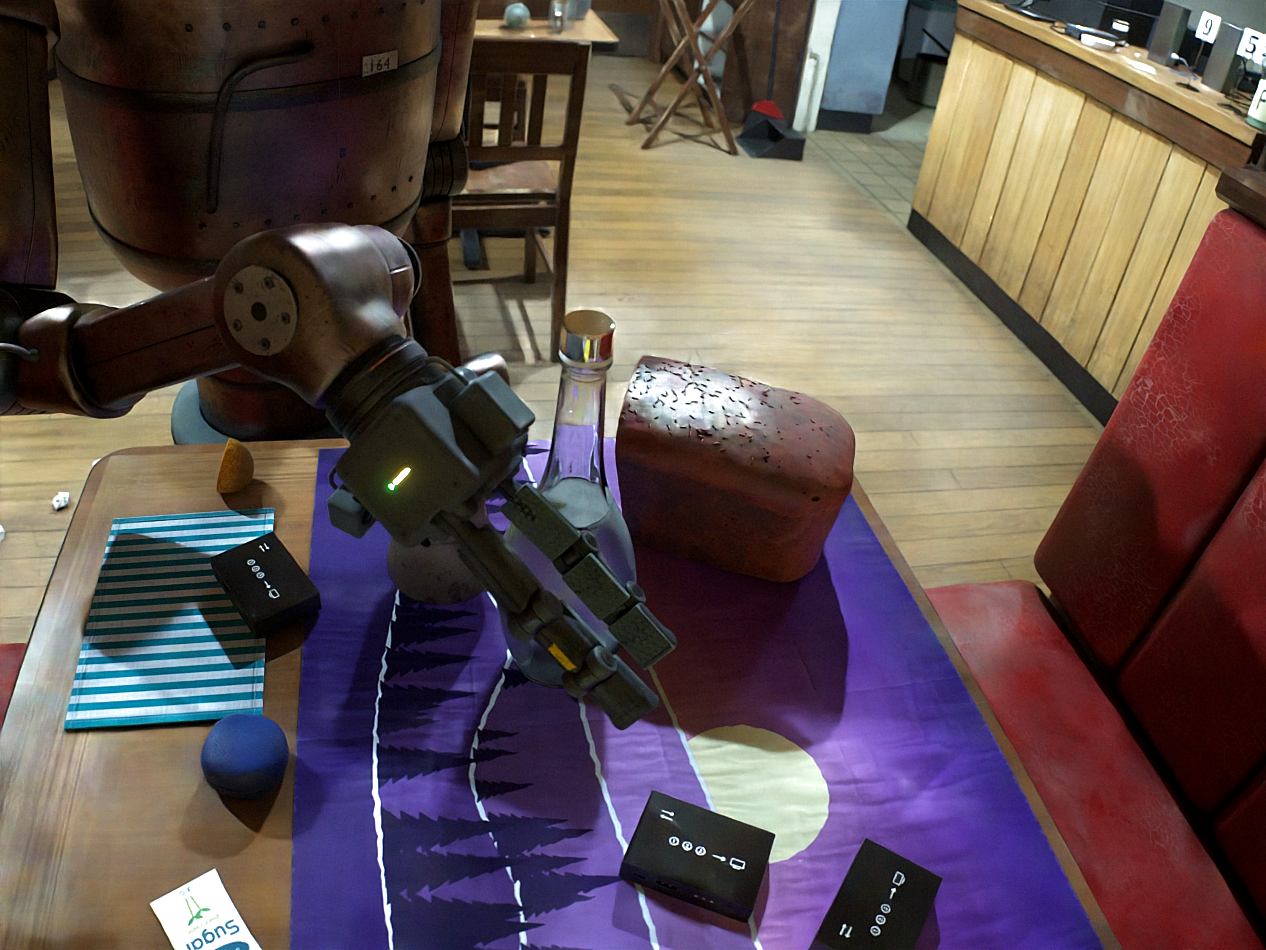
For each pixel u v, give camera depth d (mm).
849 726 650
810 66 4307
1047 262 2713
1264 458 893
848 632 725
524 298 2713
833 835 576
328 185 855
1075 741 1028
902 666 701
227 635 649
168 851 512
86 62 722
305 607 665
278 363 454
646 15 5257
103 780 541
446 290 1305
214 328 549
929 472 2234
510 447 490
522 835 555
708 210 3446
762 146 4193
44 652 613
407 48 835
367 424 457
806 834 575
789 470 689
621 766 605
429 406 448
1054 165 2628
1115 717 1066
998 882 555
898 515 2083
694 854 534
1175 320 996
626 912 521
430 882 522
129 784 543
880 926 504
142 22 683
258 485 789
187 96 727
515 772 592
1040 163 2694
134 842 512
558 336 2402
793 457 697
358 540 747
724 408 724
